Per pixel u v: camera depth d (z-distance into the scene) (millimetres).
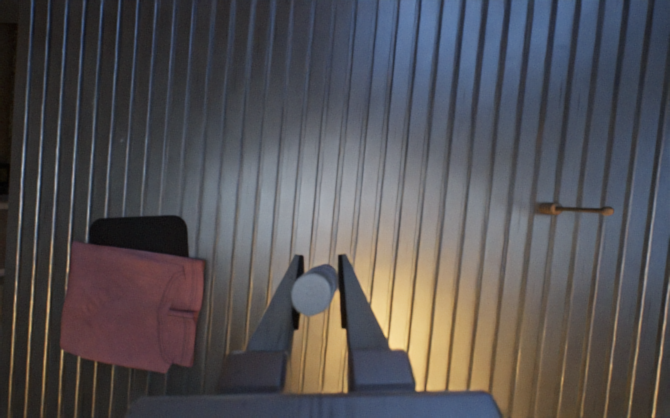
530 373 438
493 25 432
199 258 481
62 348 485
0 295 1368
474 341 446
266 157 467
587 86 422
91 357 472
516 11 428
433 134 443
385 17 445
